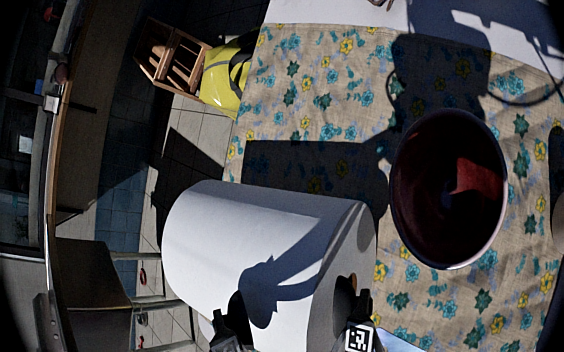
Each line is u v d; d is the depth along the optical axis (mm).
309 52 378
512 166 211
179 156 1858
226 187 304
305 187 361
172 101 2015
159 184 2002
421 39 283
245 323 173
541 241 179
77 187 1632
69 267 1033
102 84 1671
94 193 1765
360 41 332
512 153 211
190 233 269
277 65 410
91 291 1019
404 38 296
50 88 1462
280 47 411
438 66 269
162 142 2038
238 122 442
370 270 282
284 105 394
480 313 214
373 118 313
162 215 1939
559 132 170
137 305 1180
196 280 254
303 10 393
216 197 286
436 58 271
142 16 1797
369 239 269
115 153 1872
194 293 262
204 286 247
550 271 165
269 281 203
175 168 1876
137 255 1562
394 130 298
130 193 2038
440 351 234
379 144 308
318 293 188
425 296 256
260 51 432
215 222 258
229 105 1201
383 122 307
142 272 2062
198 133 1746
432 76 274
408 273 272
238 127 441
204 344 1546
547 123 181
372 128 313
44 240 1411
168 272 292
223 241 241
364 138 317
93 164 1727
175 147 1905
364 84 324
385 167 301
